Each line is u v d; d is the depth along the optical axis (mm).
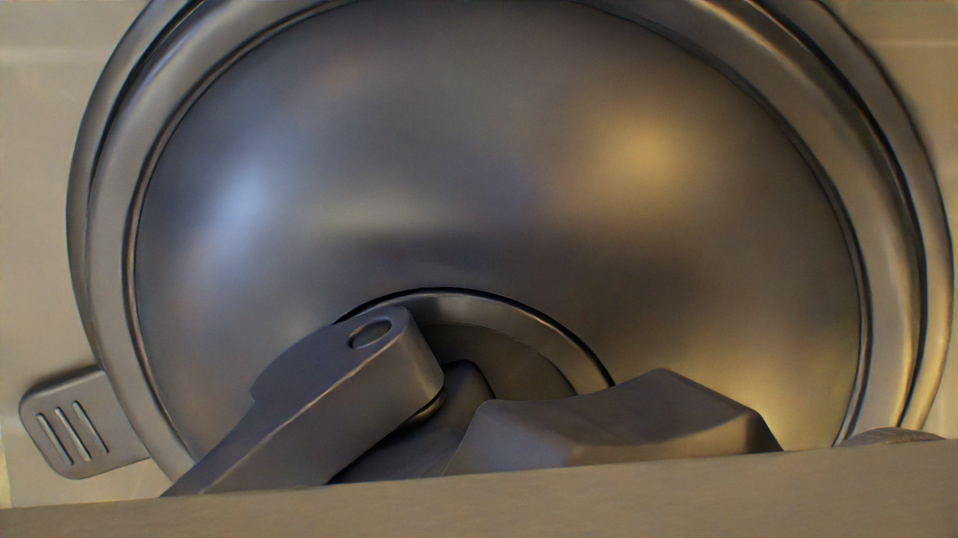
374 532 74
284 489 77
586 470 76
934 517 72
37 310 191
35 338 192
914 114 172
